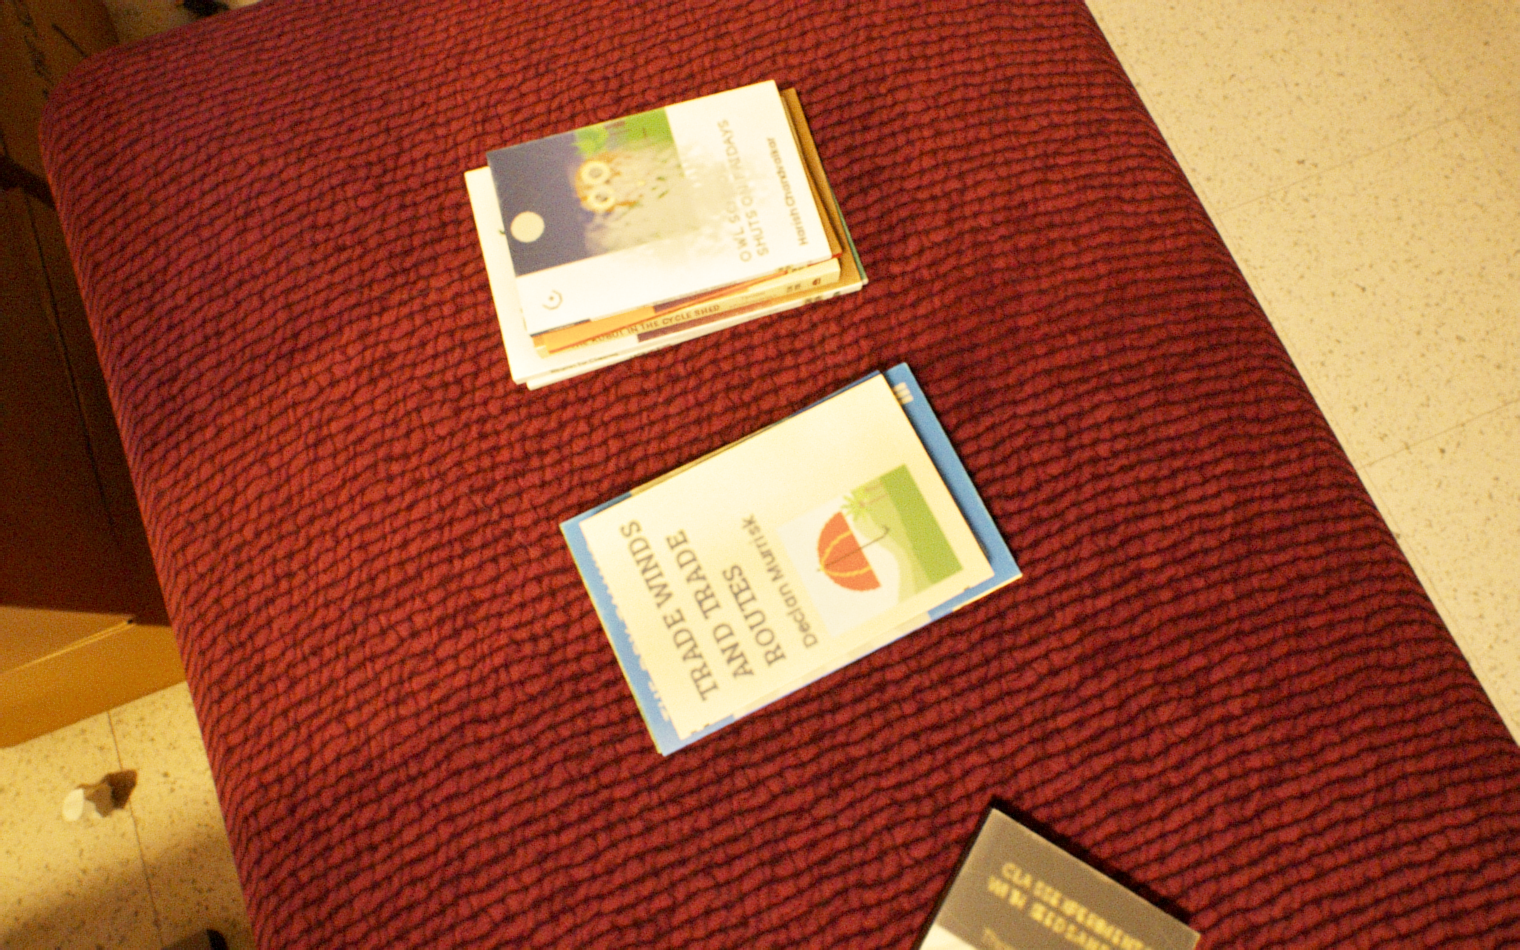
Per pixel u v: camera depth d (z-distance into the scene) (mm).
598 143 504
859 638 442
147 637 711
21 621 584
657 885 452
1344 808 466
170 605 511
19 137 782
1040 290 530
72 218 559
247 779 480
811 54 563
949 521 456
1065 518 497
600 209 494
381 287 526
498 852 457
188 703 891
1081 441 508
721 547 452
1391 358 983
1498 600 923
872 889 453
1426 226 1019
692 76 559
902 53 566
